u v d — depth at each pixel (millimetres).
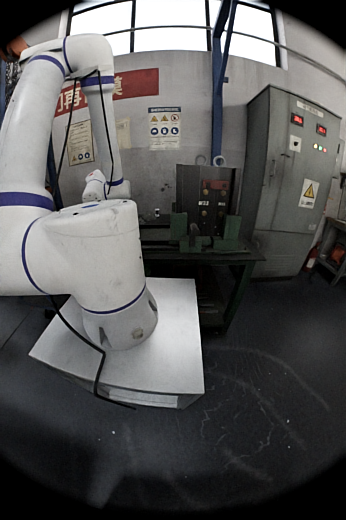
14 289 171
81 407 481
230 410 502
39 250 161
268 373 646
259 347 817
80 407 480
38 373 577
